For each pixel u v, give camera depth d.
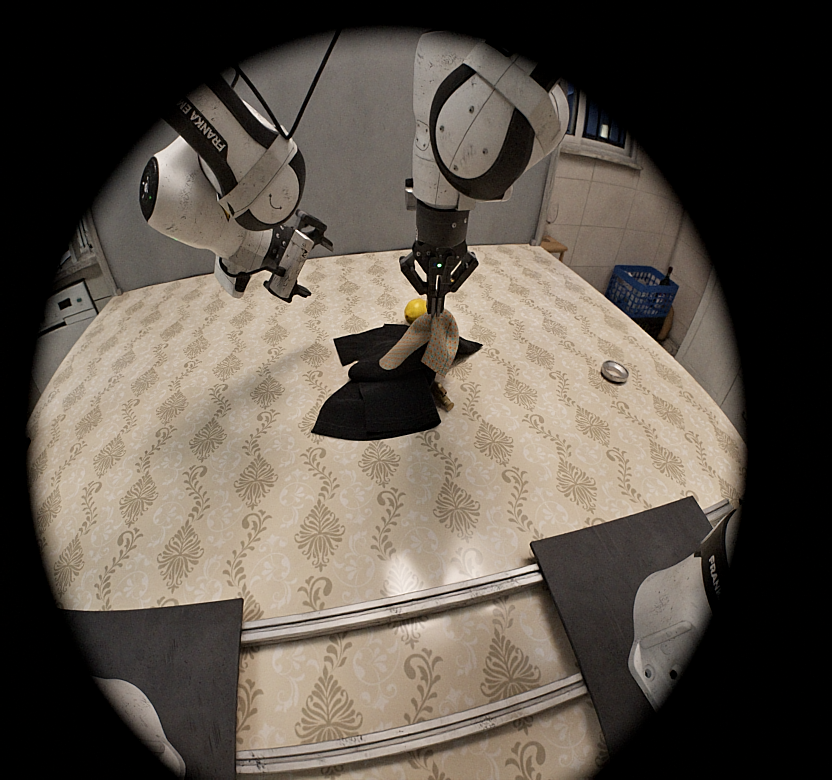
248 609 0.367
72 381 0.679
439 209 0.398
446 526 0.434
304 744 0.269
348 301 0.860
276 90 0.755
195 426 0.566
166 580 0.387
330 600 0.375
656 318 2.050
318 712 0.302
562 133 0.286
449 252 0.462
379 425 0.543
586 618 0.327
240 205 0.311
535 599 0.369
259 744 0.281
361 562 0.404
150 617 0.332
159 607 0.340
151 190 0.309
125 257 0.939
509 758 0.271
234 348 0.727
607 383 0.625
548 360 0.675
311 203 0.969
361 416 0.552
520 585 0.361
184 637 0.321
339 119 0.836
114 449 0.533
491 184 0.260
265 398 0.610
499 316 0.797
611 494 0.458
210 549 0.416
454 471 0.493
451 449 0.521
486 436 0.538
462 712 0.284
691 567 0.267
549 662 0.324
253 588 0.384
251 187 0.299
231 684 0.294
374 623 0.351
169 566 0.399
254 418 0.576
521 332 0.748
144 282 1.009
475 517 0.442
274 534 0.430
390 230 1.065
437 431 0.547
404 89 0.809
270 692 0.313
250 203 0.309
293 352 0.708
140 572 0.392
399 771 0.269
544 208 1.061
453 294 0.877
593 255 2.052
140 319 0.854
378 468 0.499
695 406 0.581
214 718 0.274
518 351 0.697
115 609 0.358
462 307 0.828
